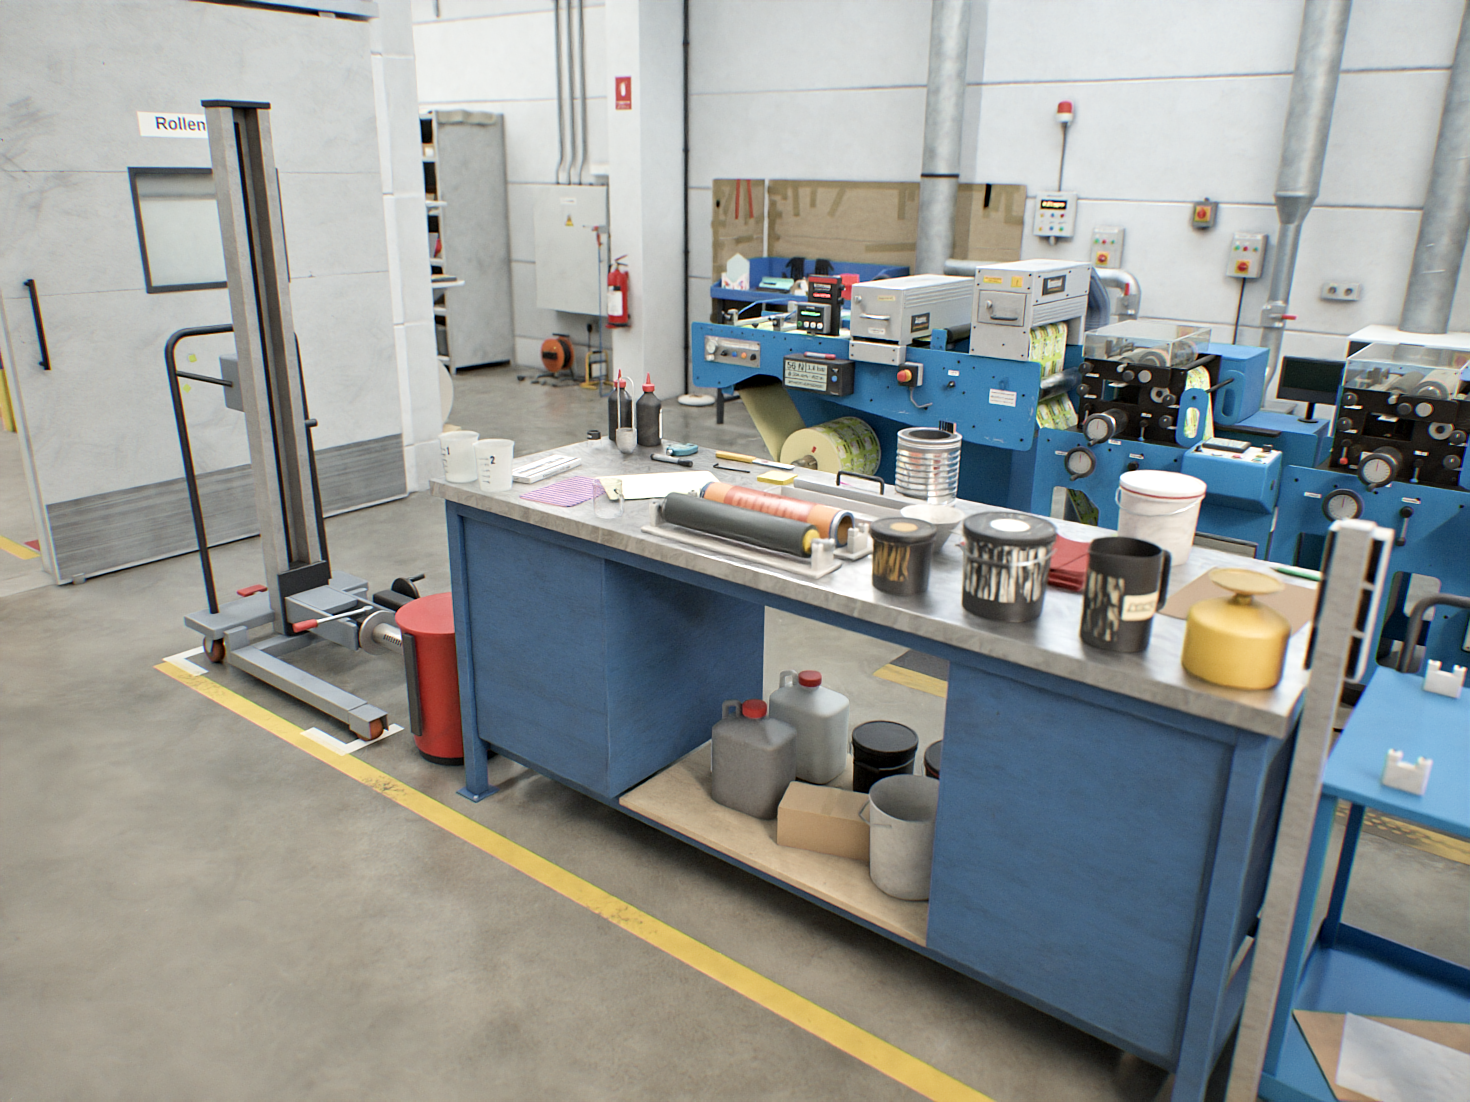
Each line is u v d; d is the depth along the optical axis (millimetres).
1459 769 1767
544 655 2742
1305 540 3978
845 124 7131
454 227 8859
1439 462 3264
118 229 4398
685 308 8283
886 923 2305
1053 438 3910
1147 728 1814
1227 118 5776
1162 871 1862
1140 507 2222
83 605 4334
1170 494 2182
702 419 7679
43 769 3168
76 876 2698
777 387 5065
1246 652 1691
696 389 8453
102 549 4607
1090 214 6326
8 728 3392
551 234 8710
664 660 2777
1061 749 1922
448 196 8754
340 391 5331
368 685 3704
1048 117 6335
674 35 7627
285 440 3758
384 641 3549
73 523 4495
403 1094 2080
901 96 6850
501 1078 2120
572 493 2672
